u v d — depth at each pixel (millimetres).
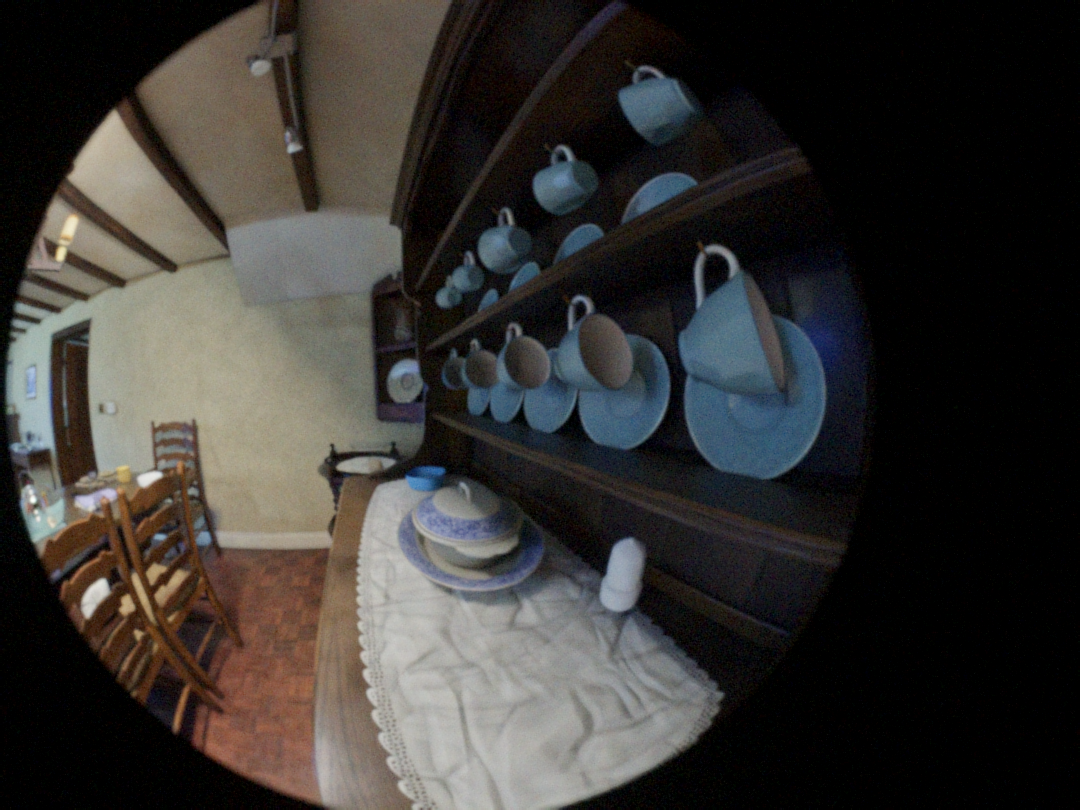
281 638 918
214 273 1625
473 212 449
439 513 411
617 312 346
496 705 154
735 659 91
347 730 122
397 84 632
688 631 169
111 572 535
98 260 942
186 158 662
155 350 1520
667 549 263
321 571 1538
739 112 75
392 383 1935
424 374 907
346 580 362
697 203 111
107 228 701
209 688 440
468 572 372
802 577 76
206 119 516
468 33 208
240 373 1707
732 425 184
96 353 1327
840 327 68
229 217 1219
